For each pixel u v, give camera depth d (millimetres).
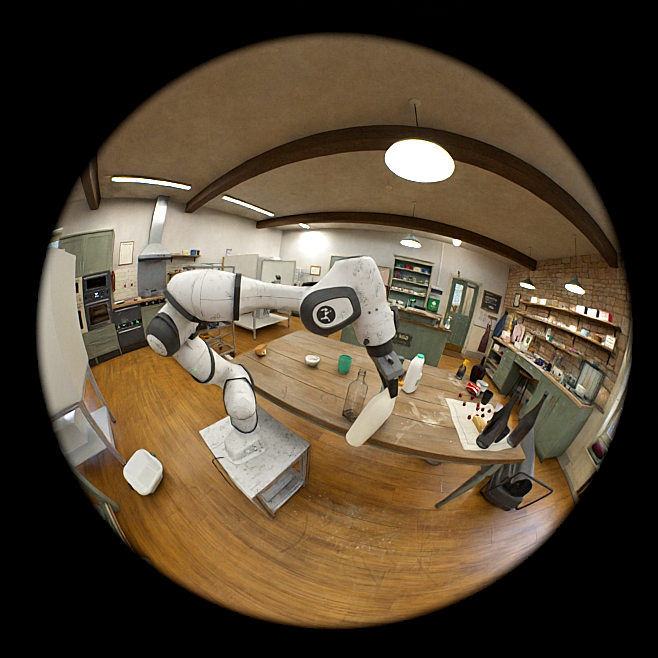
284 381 841
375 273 288
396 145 509
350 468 1050
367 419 424
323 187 2171
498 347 2547
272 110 507
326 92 355
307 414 657
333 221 3416
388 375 320
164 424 879
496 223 1530
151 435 693
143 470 371
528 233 1150
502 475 519
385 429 608
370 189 2041
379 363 341
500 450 390
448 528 413
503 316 2979
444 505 620
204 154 855
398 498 770
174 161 696
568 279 770
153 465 467
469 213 1711
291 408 688
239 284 275
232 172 1391
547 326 1406
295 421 1472
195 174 1197
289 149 1054
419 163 628
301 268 5011
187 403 1246
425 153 535
